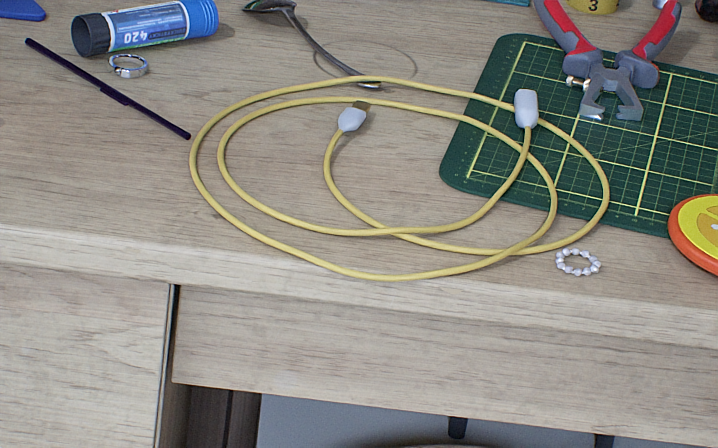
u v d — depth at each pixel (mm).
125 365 1172
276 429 1665
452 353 1186
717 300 1143
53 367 1173
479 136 1272
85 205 1142
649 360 1186
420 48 1381
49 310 1155
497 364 1189
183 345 1187
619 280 1148
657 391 1196
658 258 1175
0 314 1157
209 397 1862
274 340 1184
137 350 1167
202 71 1307
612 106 1335
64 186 1157
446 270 1125
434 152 1252
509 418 1207
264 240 1129
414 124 1282
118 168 1183
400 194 1201
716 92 1375
